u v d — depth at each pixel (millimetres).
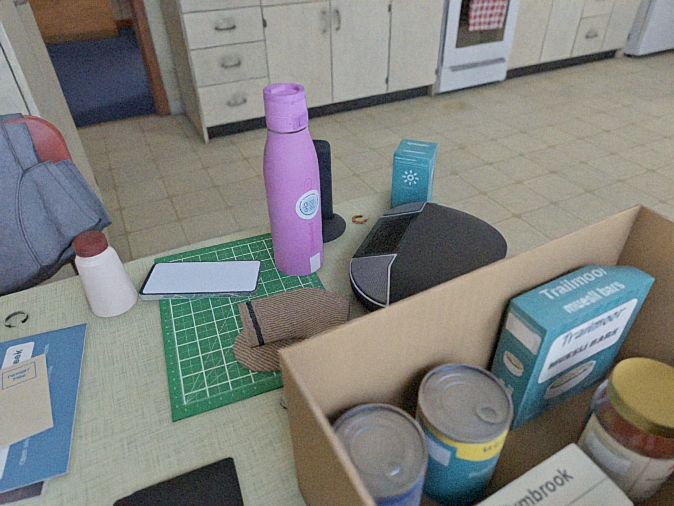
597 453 402
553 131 2888
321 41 2783
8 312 639
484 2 3016
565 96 3369
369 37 2905
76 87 3684
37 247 979
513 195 2293
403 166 768
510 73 3667
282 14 2602
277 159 578
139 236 2064
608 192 2303
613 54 4078
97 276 594
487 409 384
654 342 500
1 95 1080
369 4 2793
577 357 461
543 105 3236
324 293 647
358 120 3072
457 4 3020
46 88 1427
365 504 244
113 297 617
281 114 549
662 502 426
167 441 485
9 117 881
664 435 356
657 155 2611
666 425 350
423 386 401
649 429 359
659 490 435
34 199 935
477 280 395
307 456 350
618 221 462
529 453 465
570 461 394
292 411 349
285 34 2667
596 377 517
